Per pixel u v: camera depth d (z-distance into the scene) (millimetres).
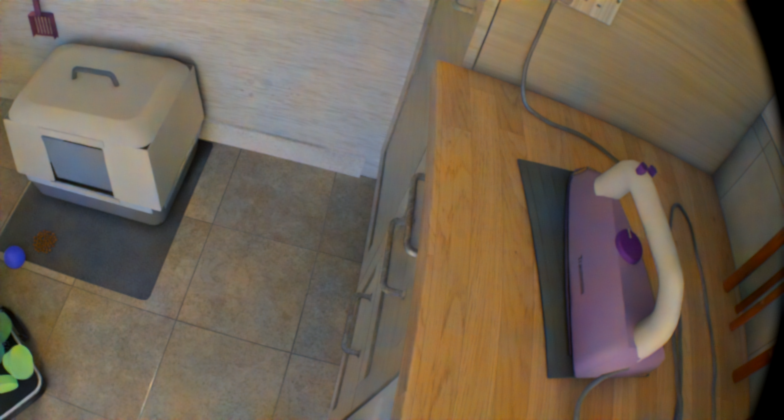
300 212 1613
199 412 1270
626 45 510
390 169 1294
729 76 433
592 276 422
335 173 1702
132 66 1386
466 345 443
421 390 421
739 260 473
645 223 368
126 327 1395
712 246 503
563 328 444
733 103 460
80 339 1370
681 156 596
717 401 373
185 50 1468
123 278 1471
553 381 417
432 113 630
